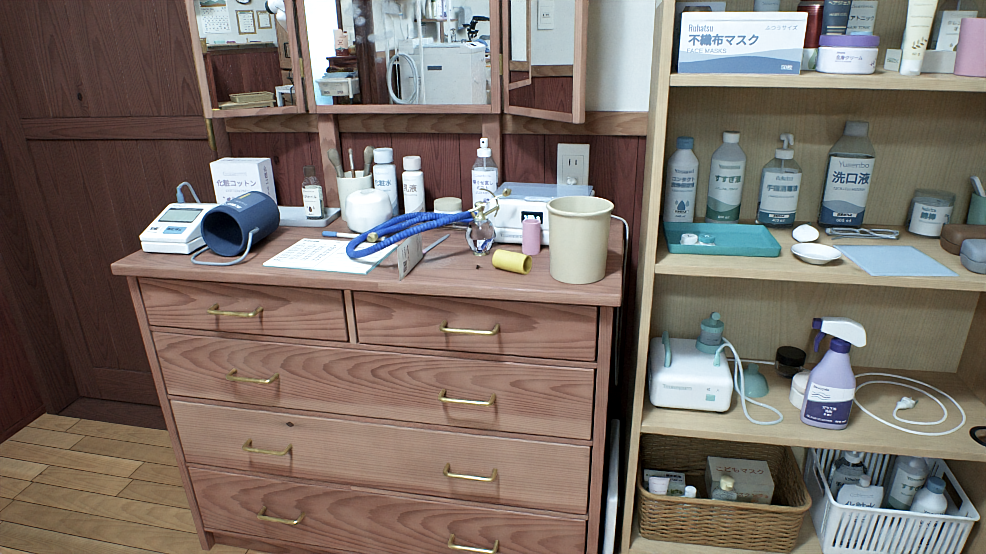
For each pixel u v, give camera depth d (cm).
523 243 118.5
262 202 126.5
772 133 126.4
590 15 127.1
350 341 117.6
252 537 145.0
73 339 204.5
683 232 125.4
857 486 129.4
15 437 193.5
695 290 142.5
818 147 125.6
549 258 116.6
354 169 149.7
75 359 207.9
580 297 102.2
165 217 127.0
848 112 121.9
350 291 113.5
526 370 112.2
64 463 181.5
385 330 114.9
